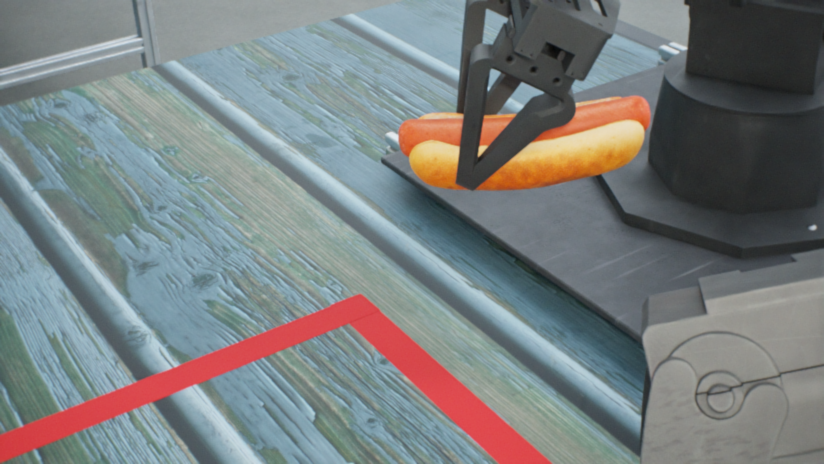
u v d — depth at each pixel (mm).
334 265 801
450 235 829
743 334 243
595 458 623
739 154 751
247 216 864
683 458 243
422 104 1023
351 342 723
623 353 702
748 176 755
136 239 841
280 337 730
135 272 803
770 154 747
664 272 729
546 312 743
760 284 248
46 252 830
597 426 646
